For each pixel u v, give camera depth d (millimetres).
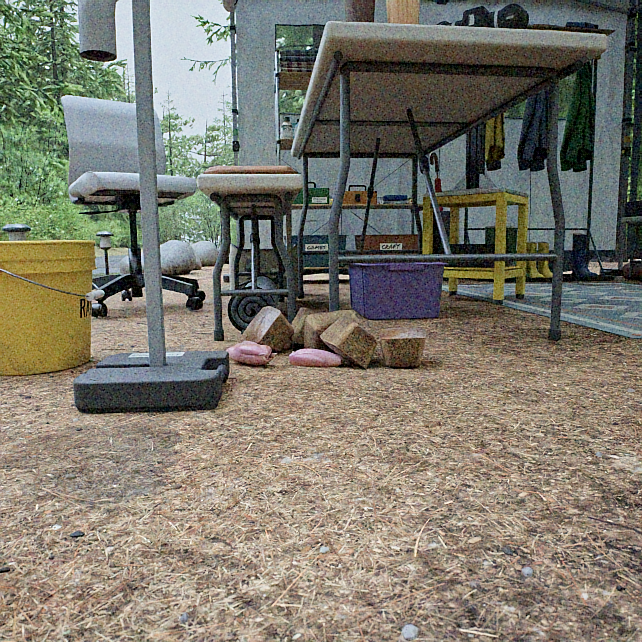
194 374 849
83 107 2198
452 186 3990
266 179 1296
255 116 3775
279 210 1407
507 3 3814
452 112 1743
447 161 3954
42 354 1076
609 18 3905
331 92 1504
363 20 1168
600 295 2528
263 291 1437
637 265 3587
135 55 838
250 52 3715
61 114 21219
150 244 883
